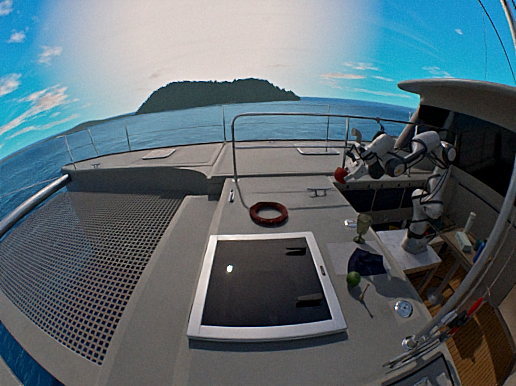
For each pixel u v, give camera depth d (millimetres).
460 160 1649
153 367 536
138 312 789
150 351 606
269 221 1200
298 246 929
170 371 535
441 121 1794
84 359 489
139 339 650
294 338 549
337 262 890
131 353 572
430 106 1902
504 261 764
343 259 904
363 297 657
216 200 1885
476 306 241
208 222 1554
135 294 891
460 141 1596
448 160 711
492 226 1078
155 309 823
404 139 2218
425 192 916
